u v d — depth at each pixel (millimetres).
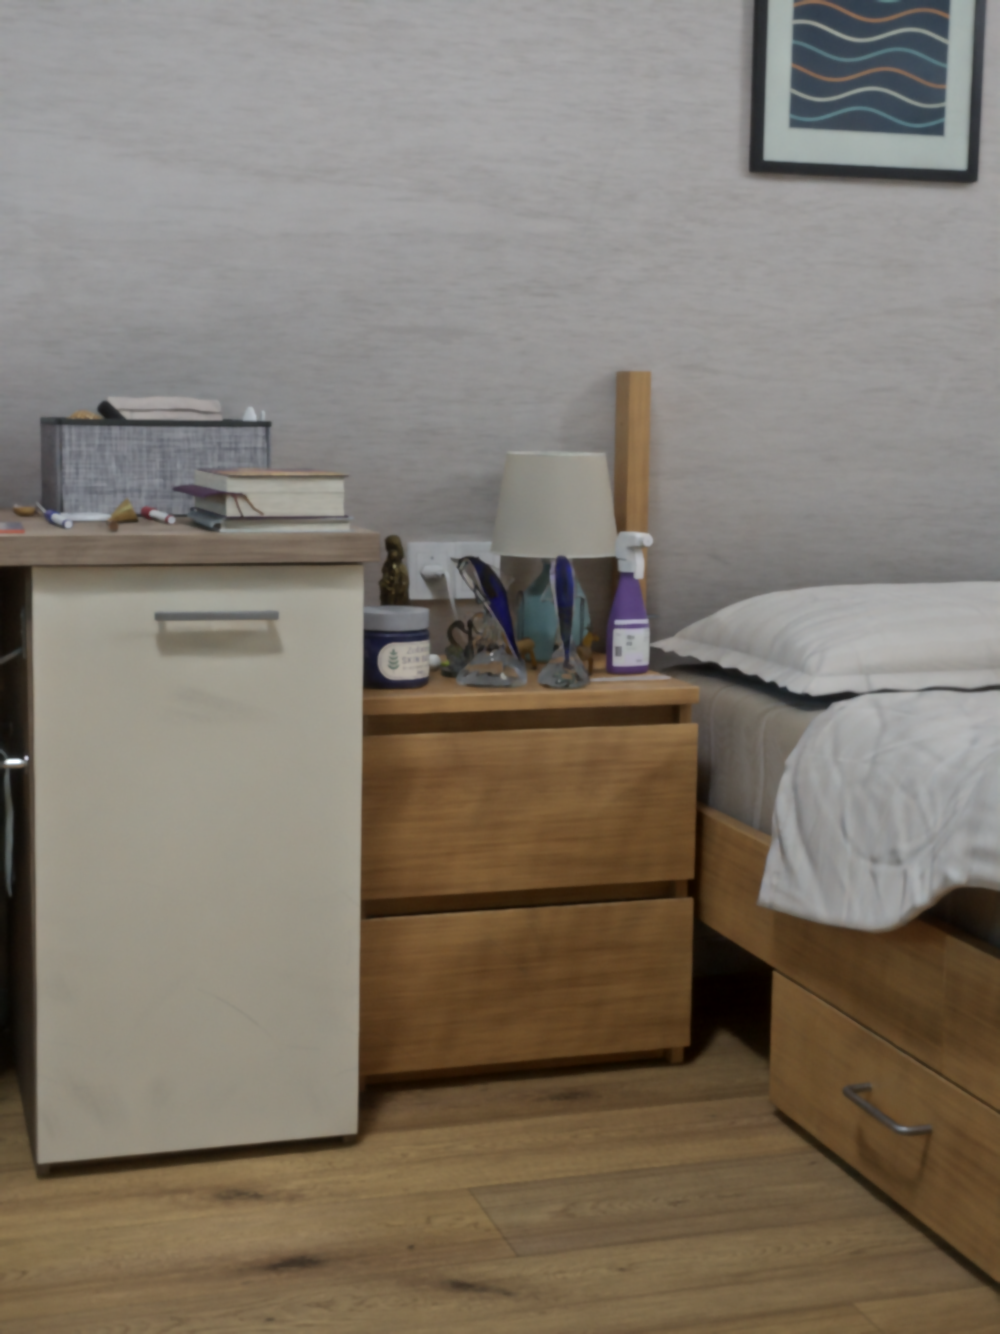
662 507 3124
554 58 2978
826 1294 2081
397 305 2955
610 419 3079
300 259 2903
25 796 2380
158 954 2357
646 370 3086
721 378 3125
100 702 2297
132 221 2825
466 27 2932
